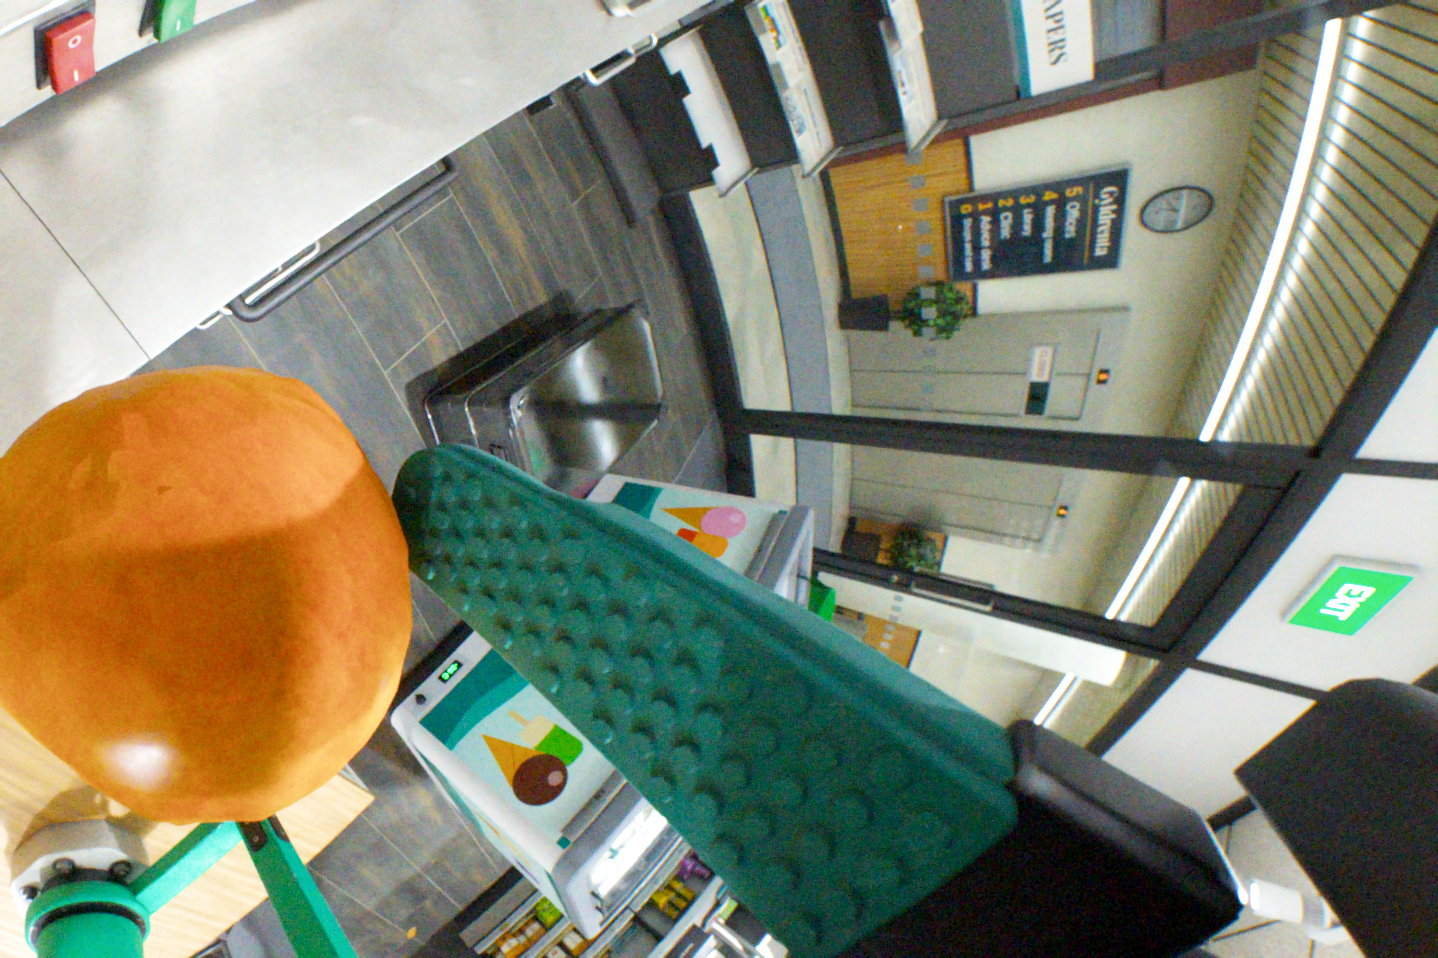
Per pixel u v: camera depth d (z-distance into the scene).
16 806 0.472
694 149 1.222
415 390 1.364
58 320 0.235
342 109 0.247
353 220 1.235
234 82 0.231
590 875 0.761
